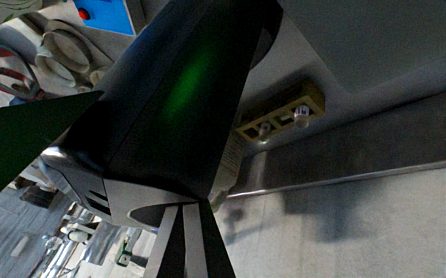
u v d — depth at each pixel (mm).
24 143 51
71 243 1248
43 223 2773
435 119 240
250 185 425
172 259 96
